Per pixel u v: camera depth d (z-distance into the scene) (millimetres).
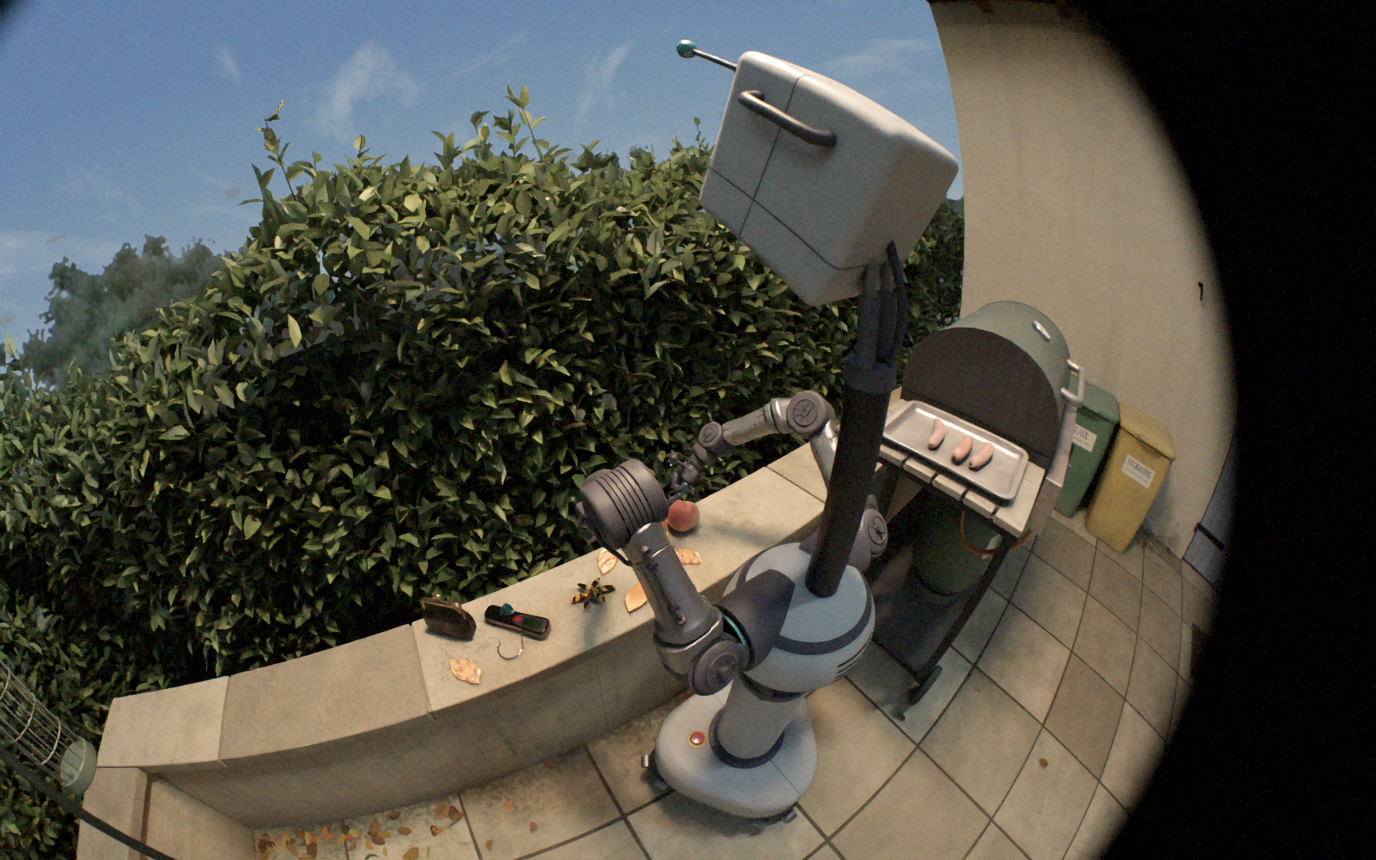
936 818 474
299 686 774
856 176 212
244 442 822
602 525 455
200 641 954
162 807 496
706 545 981
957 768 559
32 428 585
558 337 1020
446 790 939
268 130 675
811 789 745
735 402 1378
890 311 308
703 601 470
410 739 777
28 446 580
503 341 962
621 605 882
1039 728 453
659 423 1261
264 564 992
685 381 1280
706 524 1045
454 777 915
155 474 697
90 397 693
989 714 626
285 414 952
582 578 975
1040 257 1045
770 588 502
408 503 1084
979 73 817
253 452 822
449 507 1050
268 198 783
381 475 1035
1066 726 372
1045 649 645
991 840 294
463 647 849
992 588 987
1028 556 990
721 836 717
